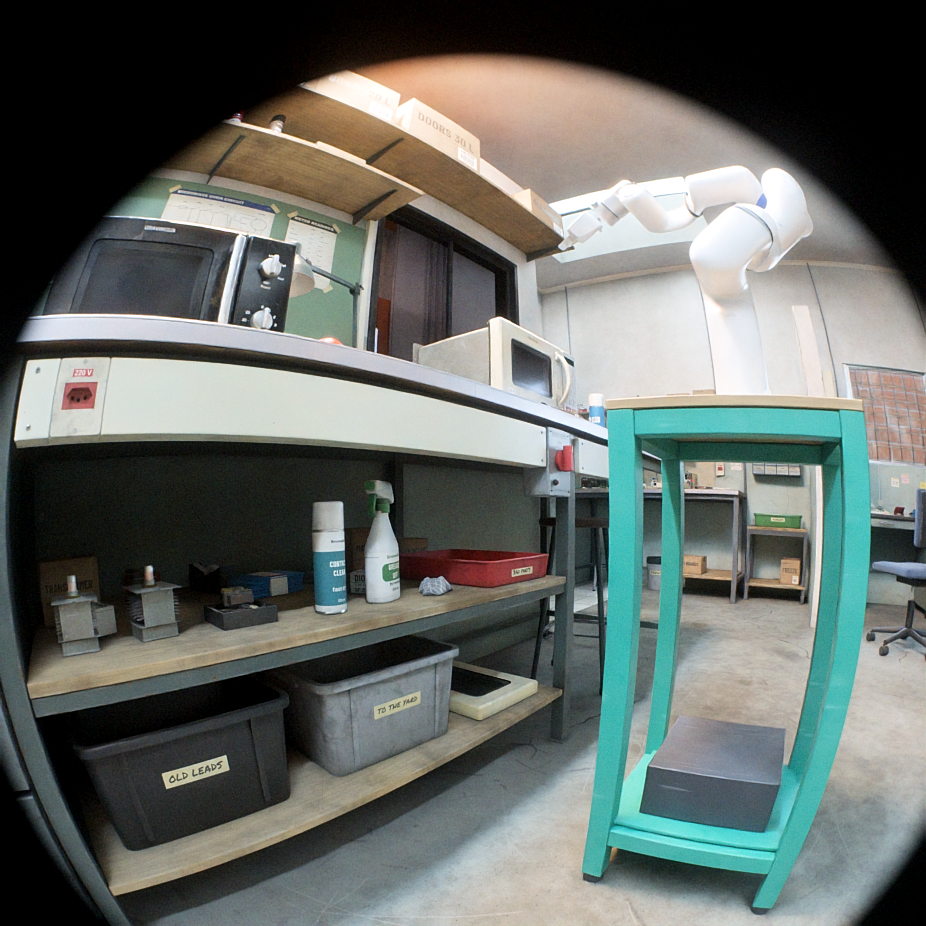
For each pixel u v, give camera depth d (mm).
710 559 3978
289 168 983
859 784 804
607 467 1411
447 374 813
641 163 2147
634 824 683
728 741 745
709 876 667
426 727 982
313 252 1277
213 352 490
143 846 477
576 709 1566
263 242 634
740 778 613
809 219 528
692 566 3595
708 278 579
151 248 467
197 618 731
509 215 1864
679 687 1703
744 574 3733
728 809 620
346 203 1284
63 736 748
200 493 1144
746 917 525
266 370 554
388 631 799
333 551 782
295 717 874
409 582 1179
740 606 3188
